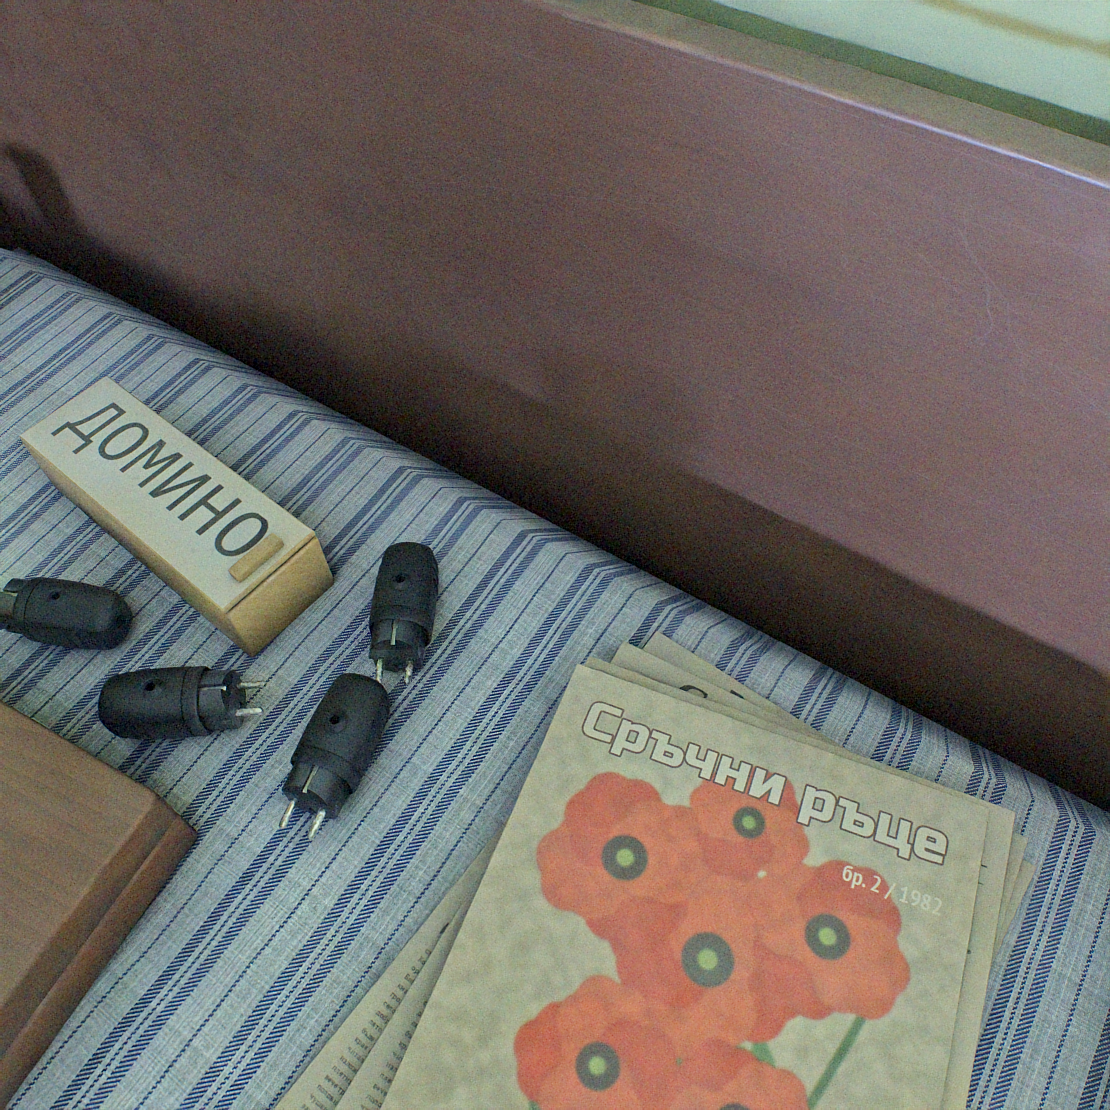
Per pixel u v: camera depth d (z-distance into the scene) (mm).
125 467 506
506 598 511
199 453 510
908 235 326
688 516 524
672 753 428
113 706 442
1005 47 311
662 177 368
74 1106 373
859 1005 366
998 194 297
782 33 351
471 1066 356
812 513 462
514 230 437
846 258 347
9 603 477
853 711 469
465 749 461
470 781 452
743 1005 367
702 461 482
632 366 460
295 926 414
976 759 471
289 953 408
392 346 570
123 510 489
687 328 420
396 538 535
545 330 477
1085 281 301
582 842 405
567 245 425
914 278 337
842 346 378
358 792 449
